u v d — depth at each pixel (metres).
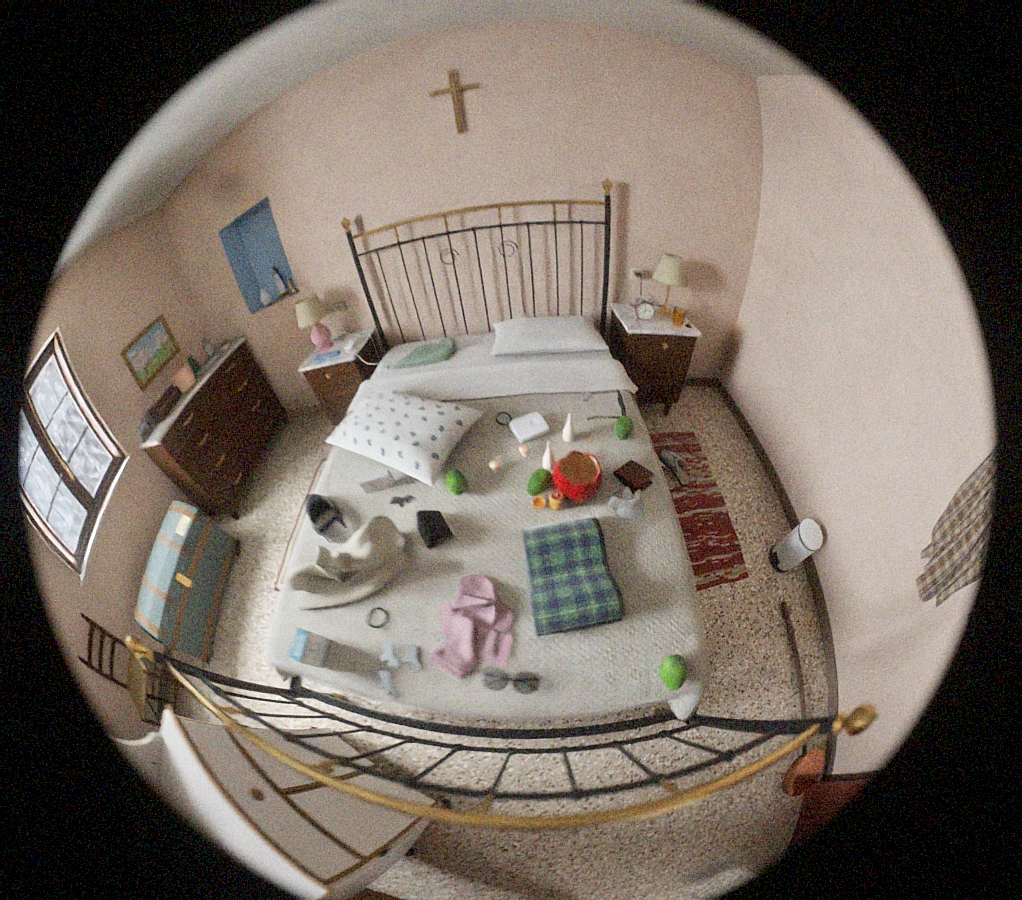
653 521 0.853
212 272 1.210
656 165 0.962
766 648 0.860
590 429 1.117
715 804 0.404
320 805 0.281
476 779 0.715
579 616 0.633
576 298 1.644
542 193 1.176
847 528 0.769
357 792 0.195
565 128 0.876
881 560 0.504
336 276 1.477
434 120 0.832
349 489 1.053
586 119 0.819
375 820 0.332
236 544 1.441
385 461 1.024
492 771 0.741
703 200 1.053
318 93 0.514
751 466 1.531
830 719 0.125
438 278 1.556
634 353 1.513
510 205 1.187
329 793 0.358
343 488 1.050
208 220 0.892
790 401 1.215
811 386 1.023
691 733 0.716
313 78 0.403
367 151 0.917
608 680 0.575
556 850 0.420
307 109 0.582
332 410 1.844
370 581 0.767
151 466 1.099
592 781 0.665
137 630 0.616
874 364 0.556
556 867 0.337
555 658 0.639
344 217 1.158
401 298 1.639
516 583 0.784
